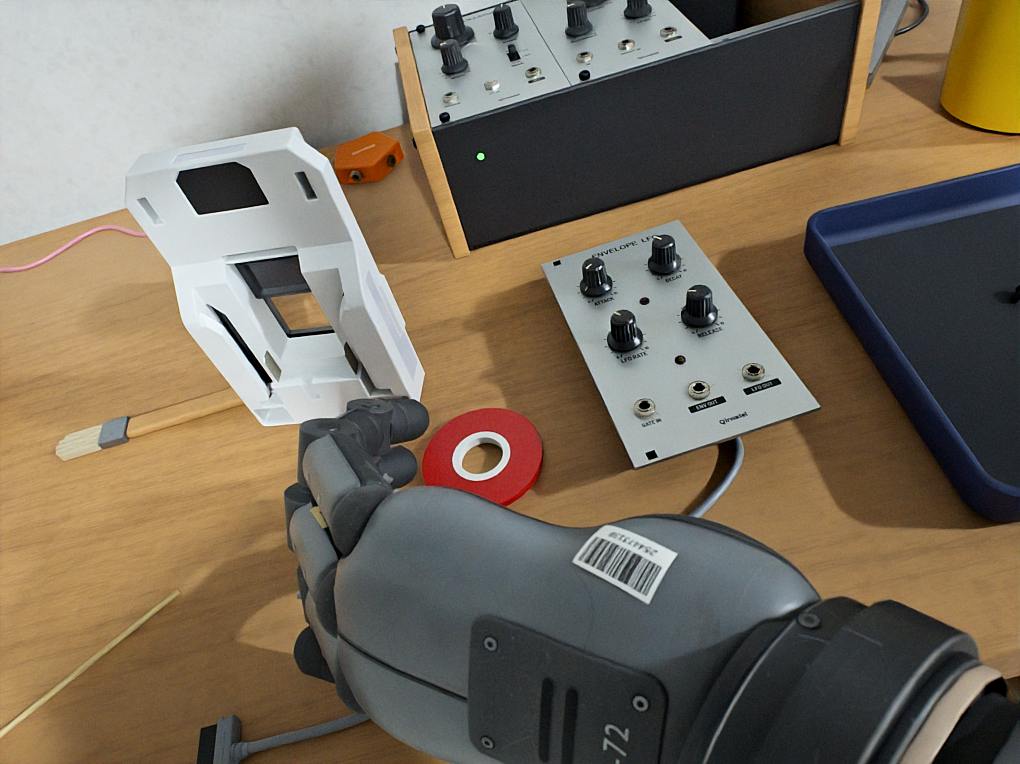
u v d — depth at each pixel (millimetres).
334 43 477
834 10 324
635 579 123
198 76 477
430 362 336
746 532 244
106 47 454
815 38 332
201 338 285
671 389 266
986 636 207
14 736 253
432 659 143
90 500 324
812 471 254
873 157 367
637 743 122
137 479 327
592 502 266
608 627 123
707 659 117
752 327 278
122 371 385
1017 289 280
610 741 124
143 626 273
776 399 252
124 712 250
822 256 301
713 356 272
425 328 354
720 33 456
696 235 356
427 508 148
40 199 518
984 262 297
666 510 257
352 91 503
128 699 253
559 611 128
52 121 480
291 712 237
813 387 279
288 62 480
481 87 351
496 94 342
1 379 405
